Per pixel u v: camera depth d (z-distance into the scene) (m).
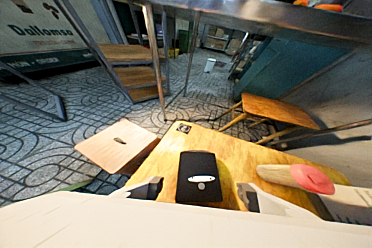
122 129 0.409
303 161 0.195
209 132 0.214
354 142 0.427
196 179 0.130
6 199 0.384
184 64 2.050
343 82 0.561
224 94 1.317
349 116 0.477
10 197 0.389
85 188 0.440
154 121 0.788
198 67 2.041
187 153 0.155
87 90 0.950
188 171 0.136
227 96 1.288
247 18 0.168
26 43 0.805
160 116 0.839
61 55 1.004
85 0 0.985
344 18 0.143
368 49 0.232
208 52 3.583
